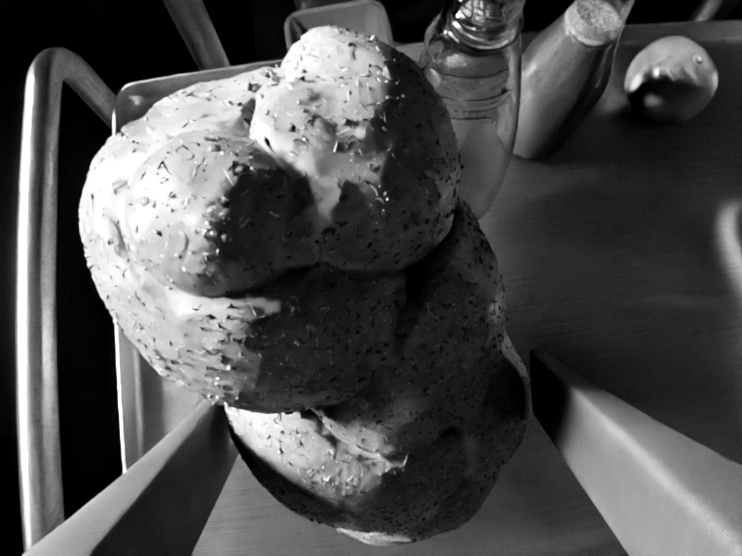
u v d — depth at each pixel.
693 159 0.417
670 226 0.405
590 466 0.084
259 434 0.096
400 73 0.070
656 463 0.062
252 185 0.062
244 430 0.098
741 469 0.057
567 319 0.391
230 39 1.387
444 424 0.093
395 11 1.145
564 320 0.390
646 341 0.386
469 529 0.360
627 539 0.071
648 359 0.383
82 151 1.324
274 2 1.155
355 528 0.099
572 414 0.090
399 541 0.123
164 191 0.061
